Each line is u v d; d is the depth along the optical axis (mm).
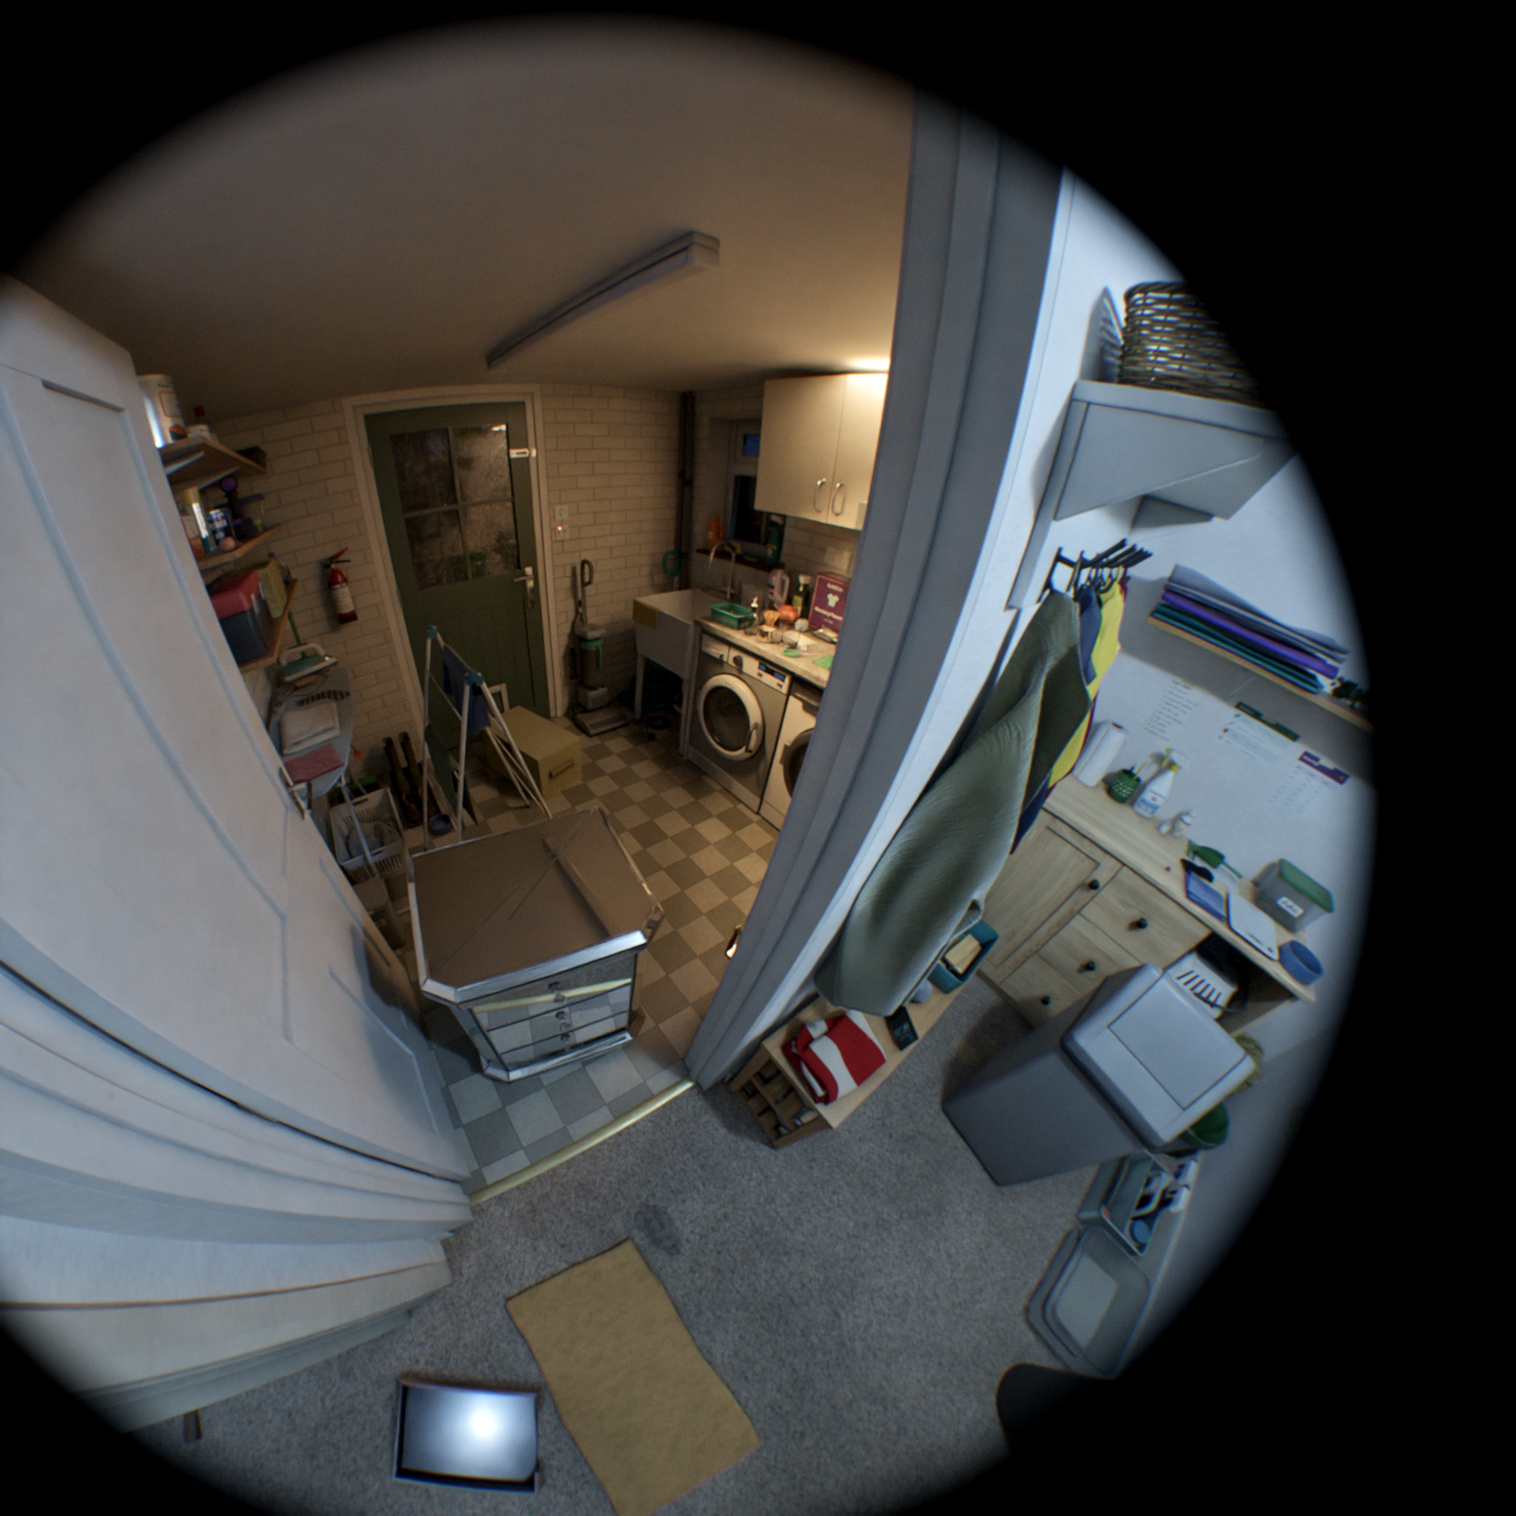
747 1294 835
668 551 2819
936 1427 471
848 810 527
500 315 894
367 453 1712
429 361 1241
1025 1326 588
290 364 944
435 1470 502
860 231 415
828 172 299
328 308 662
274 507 1637
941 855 574
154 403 552
